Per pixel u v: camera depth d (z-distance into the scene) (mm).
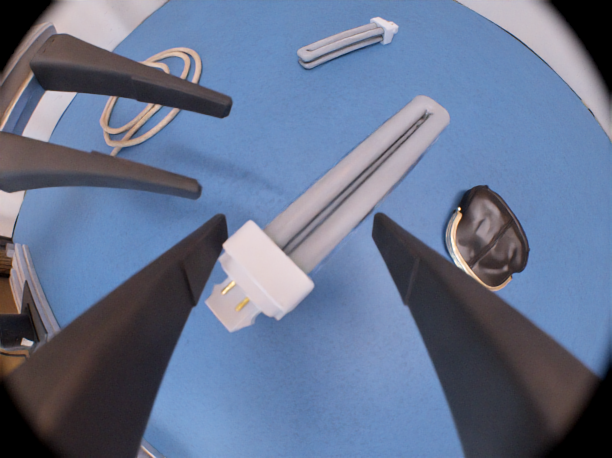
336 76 261
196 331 227
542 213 202
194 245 72
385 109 246
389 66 257
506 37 255
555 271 186
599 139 192
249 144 256
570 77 200
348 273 221
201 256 76
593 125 199
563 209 196
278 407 204
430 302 54
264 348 217
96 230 267
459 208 201
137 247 252
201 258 76
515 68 240
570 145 206
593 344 142
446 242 208
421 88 247
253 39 292
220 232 96
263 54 282
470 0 256
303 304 221
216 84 280
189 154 264
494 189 216
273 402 206
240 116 264
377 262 220
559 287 181
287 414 202
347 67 262
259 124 259
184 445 202
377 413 192
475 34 260
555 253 190
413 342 202
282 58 276
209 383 216
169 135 274
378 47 265
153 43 336
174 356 225
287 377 210
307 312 219
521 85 233
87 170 58
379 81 254
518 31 236
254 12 311
